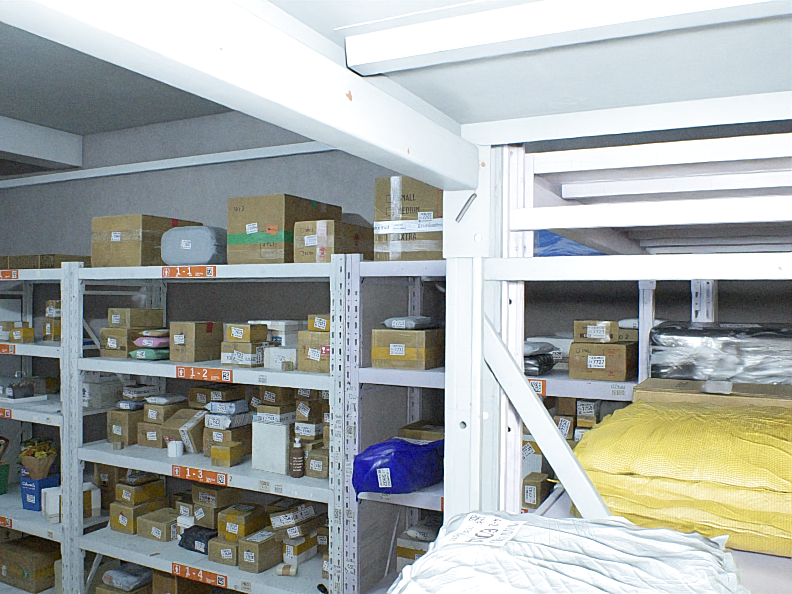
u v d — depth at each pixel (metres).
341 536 2.673
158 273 3.117
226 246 3.169
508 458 0.686
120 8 0.235
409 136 0.446
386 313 2.990
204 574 2.984
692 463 0.684
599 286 2.836
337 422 2.682
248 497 3.655
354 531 2.753
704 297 2.090
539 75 0.443
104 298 4.163
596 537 0.396
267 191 3.606
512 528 0.419
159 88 3.302
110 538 3.354
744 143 0.595
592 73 0.437
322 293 3.448
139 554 3.170
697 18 0.309
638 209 0.598
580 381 2.261
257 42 0.304
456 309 0.577
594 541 0.390
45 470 3.799
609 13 0.317
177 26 0.260
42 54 2.821
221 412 3.218
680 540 0.401
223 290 3.737
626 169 0.751
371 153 0.431
